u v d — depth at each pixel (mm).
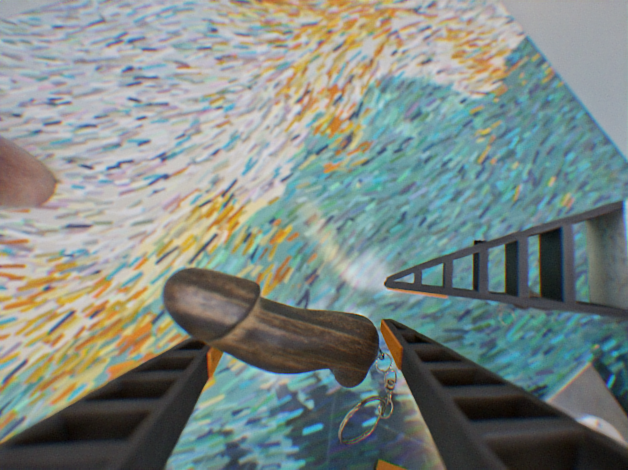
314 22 502
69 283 359
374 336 116
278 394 358
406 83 495
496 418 70
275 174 426
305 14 503
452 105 496
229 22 480
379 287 406
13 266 355
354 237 419
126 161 403
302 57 481
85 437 62
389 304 402
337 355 103
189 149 419
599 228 87
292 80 468
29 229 367
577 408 389
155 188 400
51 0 441
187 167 412
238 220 403
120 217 385
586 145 512
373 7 527
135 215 388
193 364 81
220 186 412
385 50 507
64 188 385
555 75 543
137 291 366
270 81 463
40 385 330
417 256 424
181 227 391
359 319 118
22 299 348
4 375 328
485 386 72
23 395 326
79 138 403
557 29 509
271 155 433
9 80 410
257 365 89
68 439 62
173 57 451
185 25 468
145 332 356
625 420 393
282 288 389
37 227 369
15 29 429
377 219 430
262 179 422
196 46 461
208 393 349
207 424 341
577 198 483
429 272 420
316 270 400
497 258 439
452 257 97
